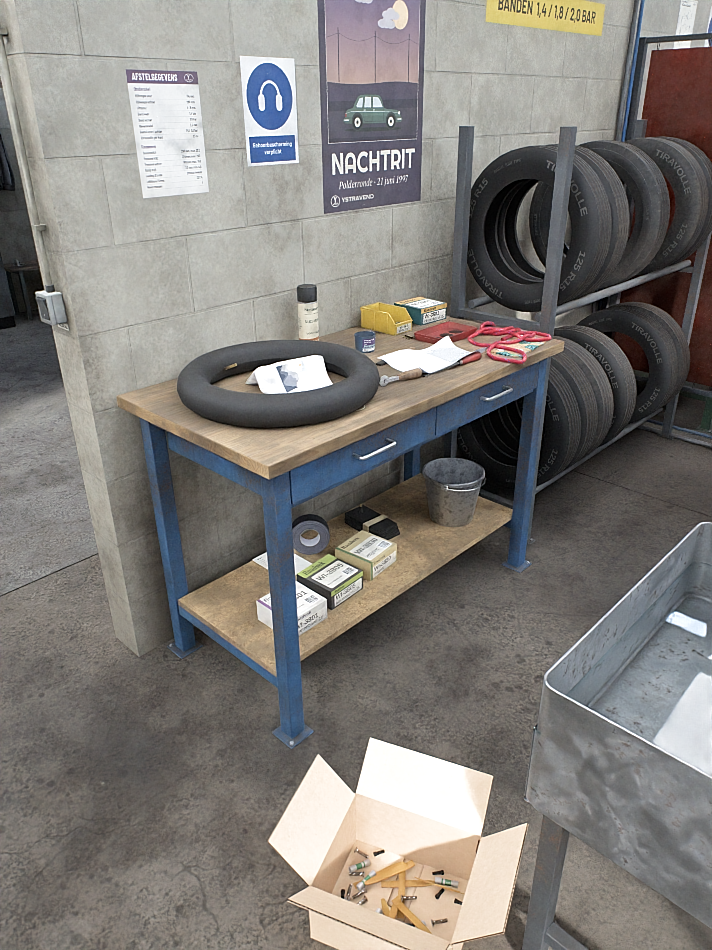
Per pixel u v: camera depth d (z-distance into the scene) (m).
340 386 1.808
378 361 2.247
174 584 2.256
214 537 2.447
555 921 1.583
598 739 1.104
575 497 3.308
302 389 1.994
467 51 2.620
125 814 1.836
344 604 2.246
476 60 2.670
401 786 1.659
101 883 1.672
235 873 1.691
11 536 3.052
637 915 1.593
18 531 3.088
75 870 1.701
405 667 2.310
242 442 1.707
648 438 3.889
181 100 1.887
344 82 2.256
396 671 2.294
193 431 1.771
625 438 3.892
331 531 2.637
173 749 2.022
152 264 1.971
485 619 2.523
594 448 3.106
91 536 3.046
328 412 1.774
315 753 2.004
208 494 2.369
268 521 1.741
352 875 1.667
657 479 3.459
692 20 3.792
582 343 3.159
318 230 2.366
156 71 1.816
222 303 2.178
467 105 2.710
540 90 3.014
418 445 2.072
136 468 2.135
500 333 2.460
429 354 2.304
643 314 3.459
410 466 3.019
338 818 1.617
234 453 1.670
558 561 2.842
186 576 2.409
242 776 1.937
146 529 2.230
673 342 3.445
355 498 2.948
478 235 2.798
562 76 3.097
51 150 1.694
